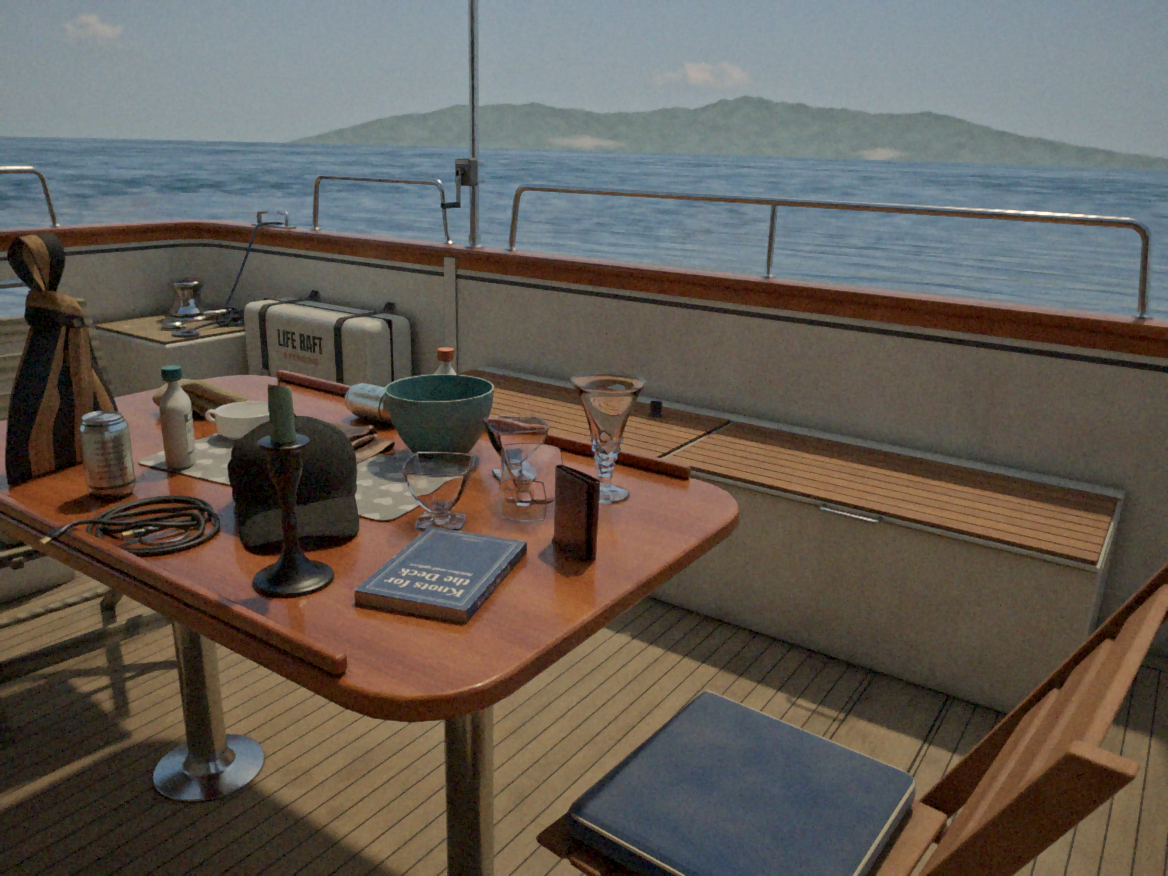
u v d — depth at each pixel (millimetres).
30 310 1399
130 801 1790
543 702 2158
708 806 1083
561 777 1901
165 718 2052
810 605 2381
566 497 1194
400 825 1751
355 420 1758
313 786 1850
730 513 1356
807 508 2321
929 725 2107
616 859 1040
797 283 2781
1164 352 2272
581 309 3250
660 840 1027
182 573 1118
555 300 3305
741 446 2653
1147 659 2413
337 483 1274
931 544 2160
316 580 1093
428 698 886
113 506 1314
